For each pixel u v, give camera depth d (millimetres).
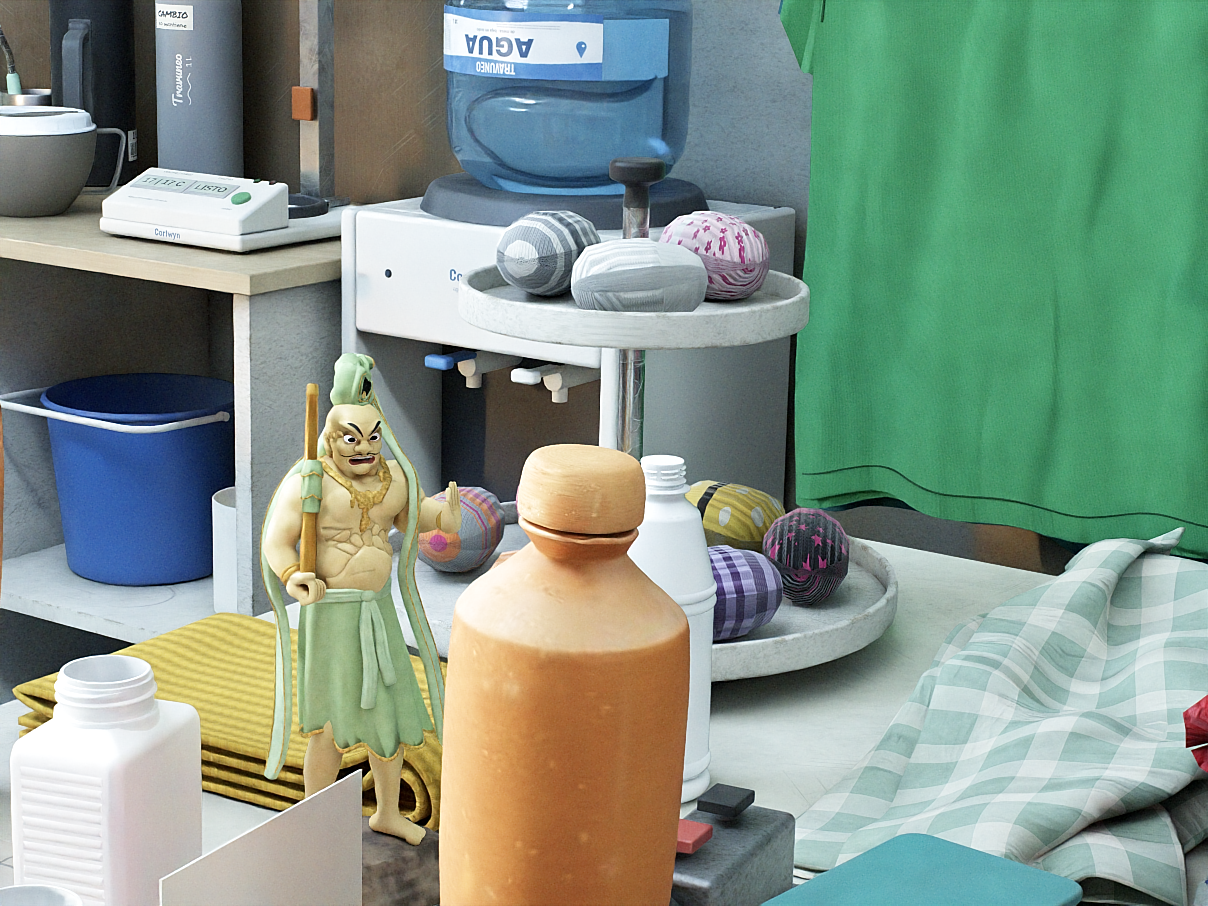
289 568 1211
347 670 1224
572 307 1653
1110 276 1940
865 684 1624
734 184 2421
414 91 2611
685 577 1373
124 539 2533
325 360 2338
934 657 1683
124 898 1183
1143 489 1954
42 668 2713
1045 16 1929
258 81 2733
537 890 963
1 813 1370
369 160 2663
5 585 2548
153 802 1202
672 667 962
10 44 2947
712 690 1605
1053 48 1930
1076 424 1980
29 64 2935
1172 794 1315
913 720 1444
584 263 1584
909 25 1994
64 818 1178
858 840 1312
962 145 1986
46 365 2648
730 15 2388
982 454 2025
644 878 977
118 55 2733
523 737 947
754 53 2380
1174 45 1872
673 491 1377
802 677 1635
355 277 2286
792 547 1654
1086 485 1985
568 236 1660
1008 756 1368
